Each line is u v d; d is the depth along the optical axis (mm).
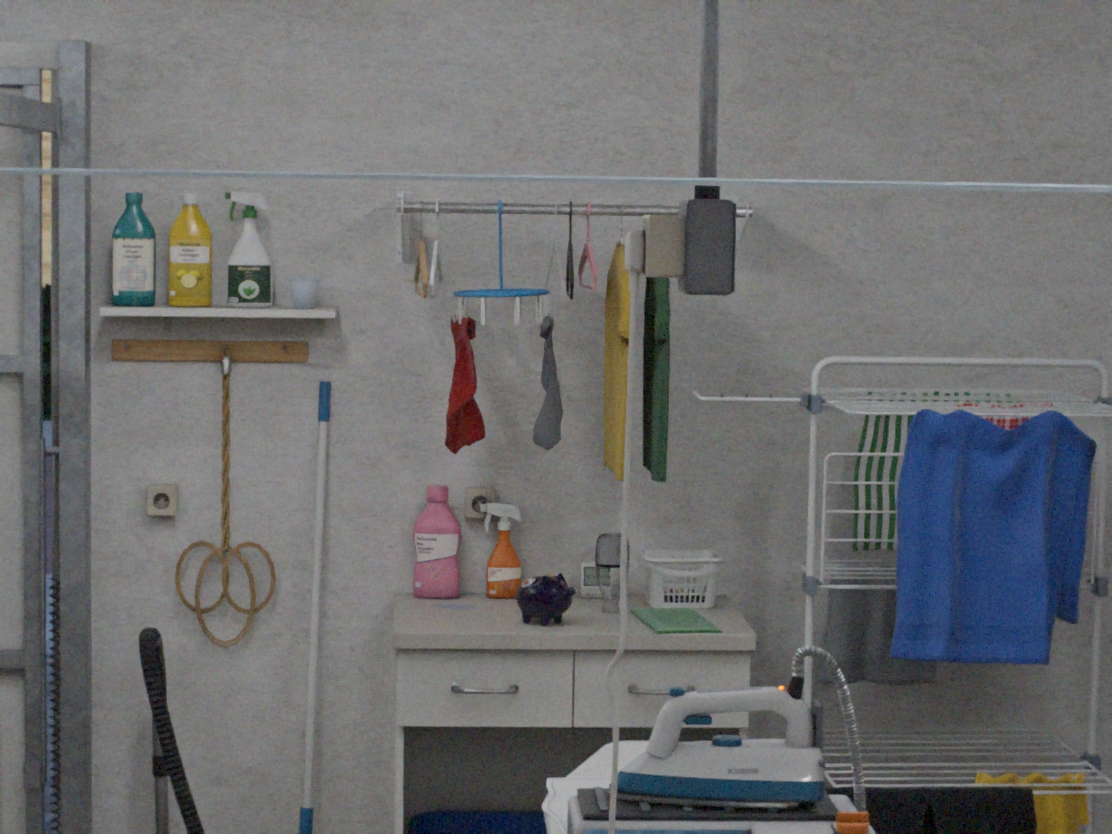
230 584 5994
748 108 5952
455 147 5926
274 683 6021
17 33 5850
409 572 6013
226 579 5955
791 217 5981
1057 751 6135
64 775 5905
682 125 5948
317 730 6037
